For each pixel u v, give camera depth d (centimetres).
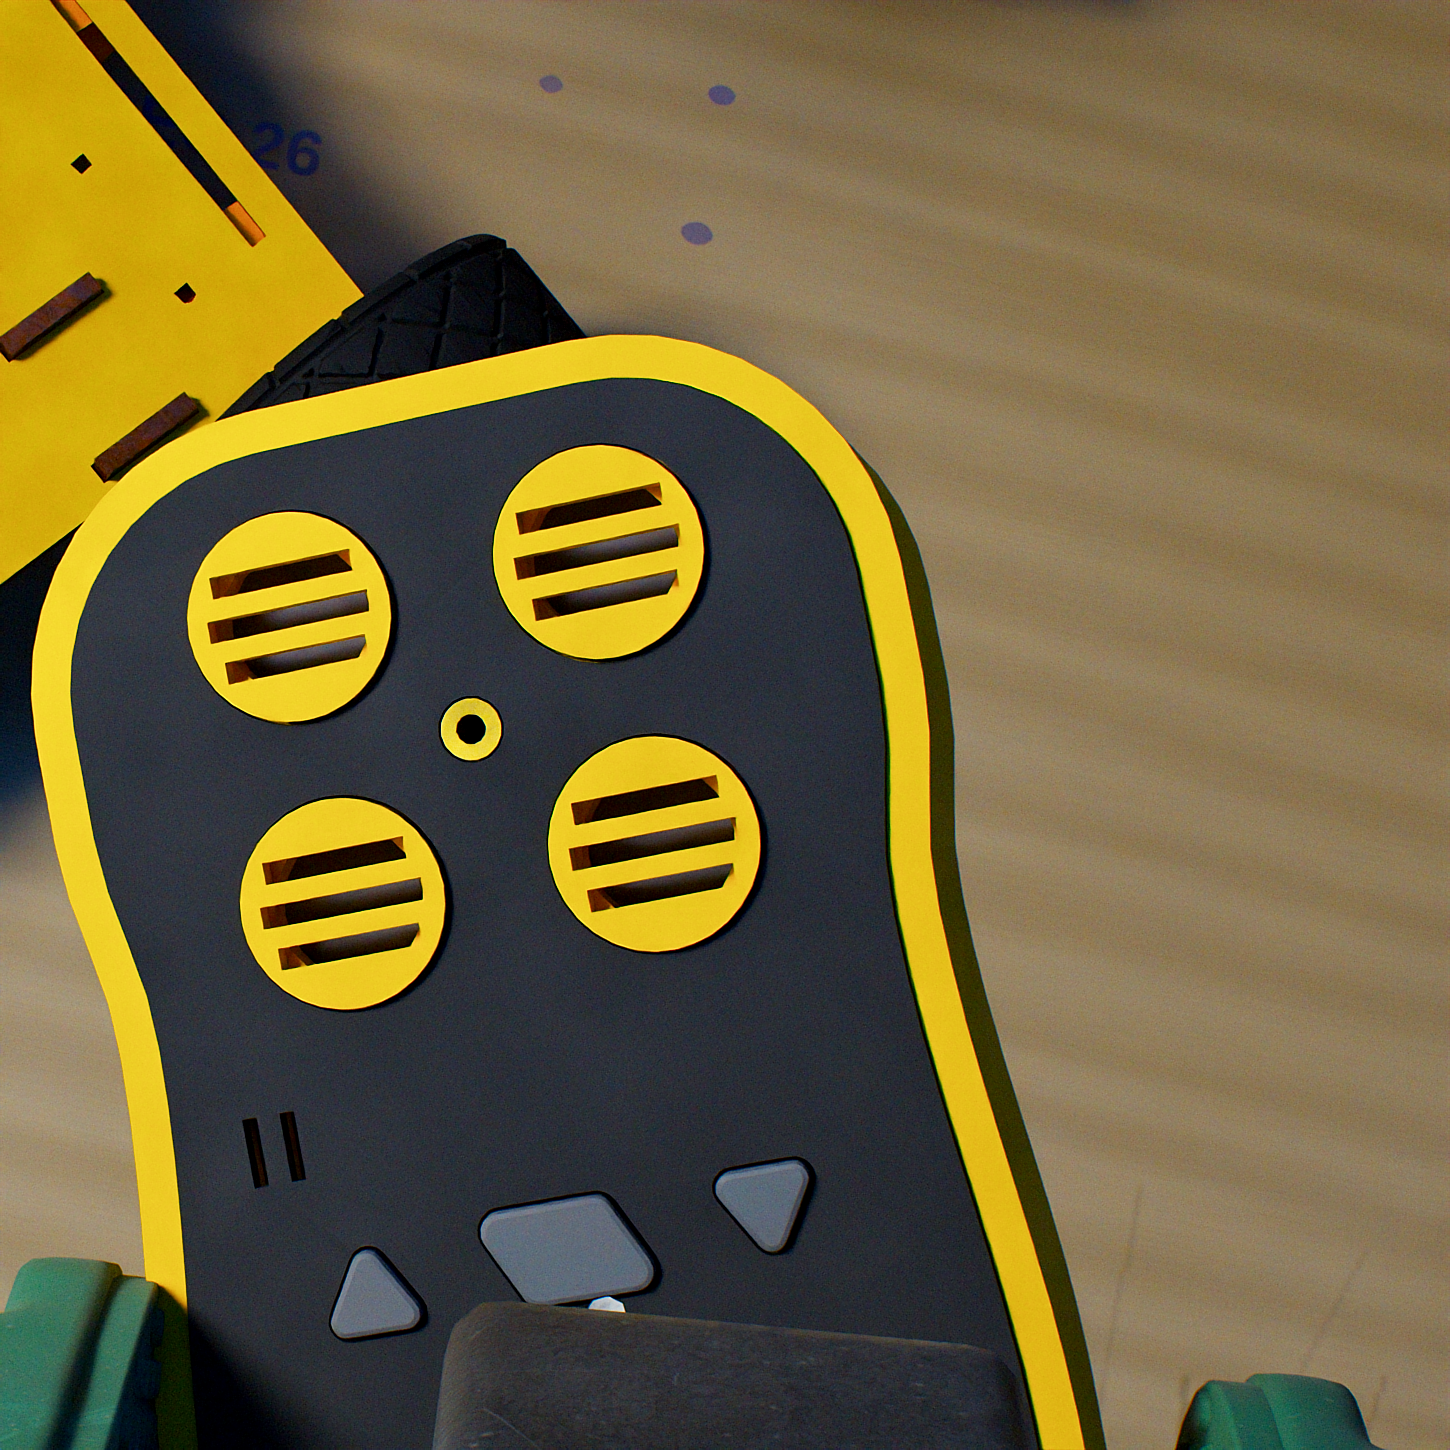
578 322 59.9
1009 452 59.8
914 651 26.9
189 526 28.2
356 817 27.7
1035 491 59.7
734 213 60.4
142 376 54.5
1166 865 58.7
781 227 60.4
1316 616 59.5
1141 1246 57.6
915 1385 20.6
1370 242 60.7
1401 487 60.0
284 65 60.5
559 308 55.0
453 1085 27.6
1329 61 61.3
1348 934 58.6
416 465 27.7
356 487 27.8
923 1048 26.8
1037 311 60.3
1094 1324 57.3
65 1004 57.6
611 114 60.6
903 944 26.9
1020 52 61.1
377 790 27.8
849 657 26.9
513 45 60.7
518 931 27.5
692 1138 27.2
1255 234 60.7
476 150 60.4
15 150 55.1
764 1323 27.0
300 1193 27.9
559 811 27.4
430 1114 27.6
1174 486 59.8
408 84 60.5
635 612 27.2
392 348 52.9
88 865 28.4
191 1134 28.1
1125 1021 58.2
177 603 28.2
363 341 52.9
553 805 27.5
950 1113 26.8
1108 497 59.8
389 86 60.5
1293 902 58.7
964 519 59.6
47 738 28.5
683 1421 20.1
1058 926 58.4
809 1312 26.9
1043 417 60.0
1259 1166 57.9
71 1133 57.2
